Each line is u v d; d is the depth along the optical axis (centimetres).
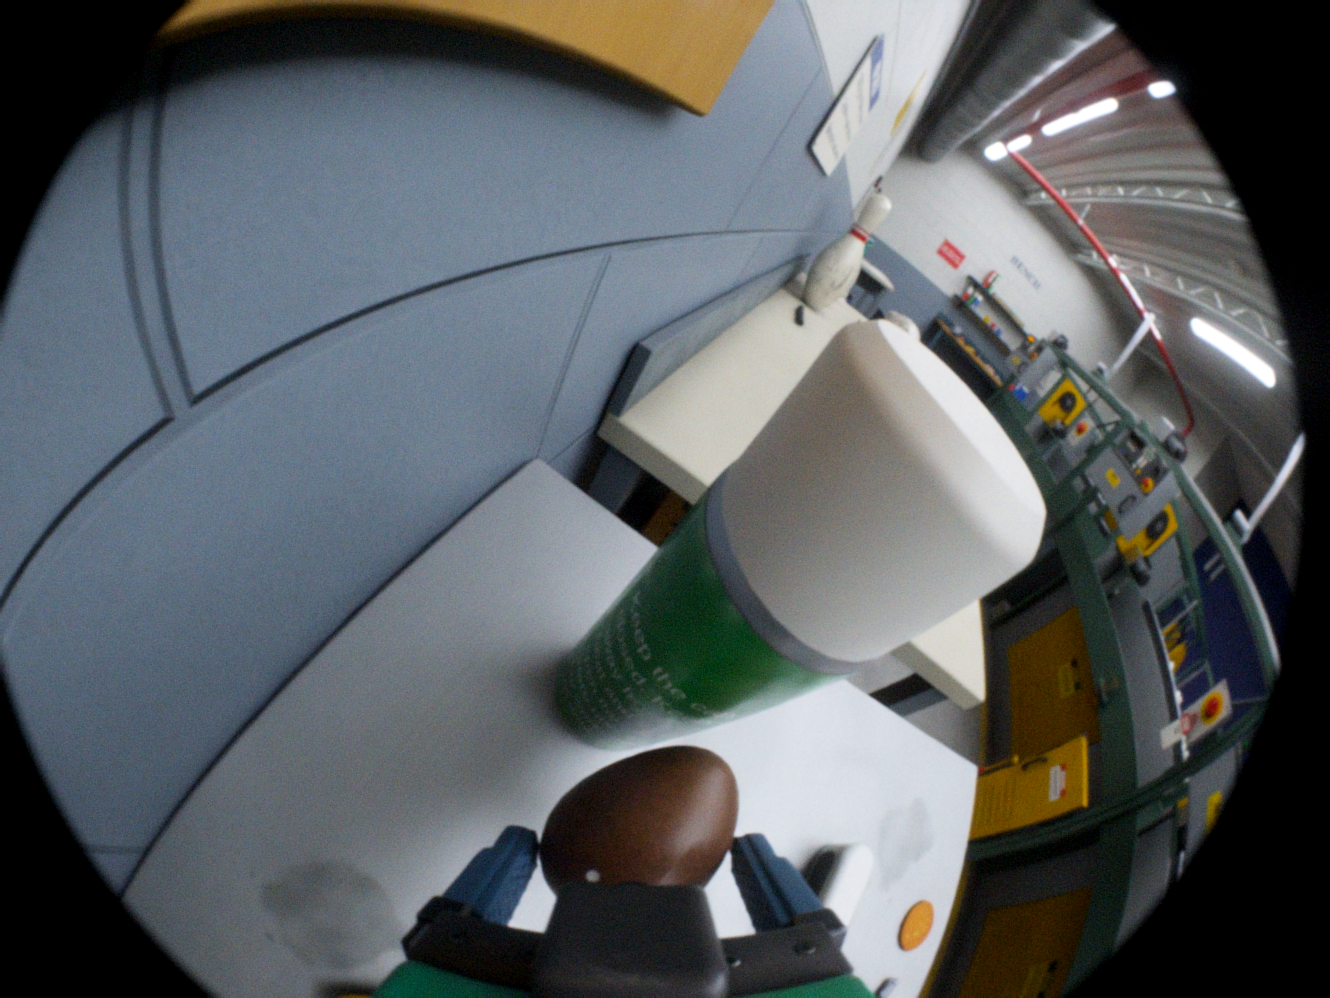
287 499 10.9
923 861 19.1
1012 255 326.6
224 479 7.8
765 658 8.6
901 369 5.8
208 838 6.6
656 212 21.1
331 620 17.4
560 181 12.9
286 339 7.8
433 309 12.5
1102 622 93.8
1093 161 101.9
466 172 9.2
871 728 26.2
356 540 16.3
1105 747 59.5
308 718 14.1
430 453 18.3
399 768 14.9
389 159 6.8
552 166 11.9
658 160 16.9
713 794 10.2
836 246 87.6
